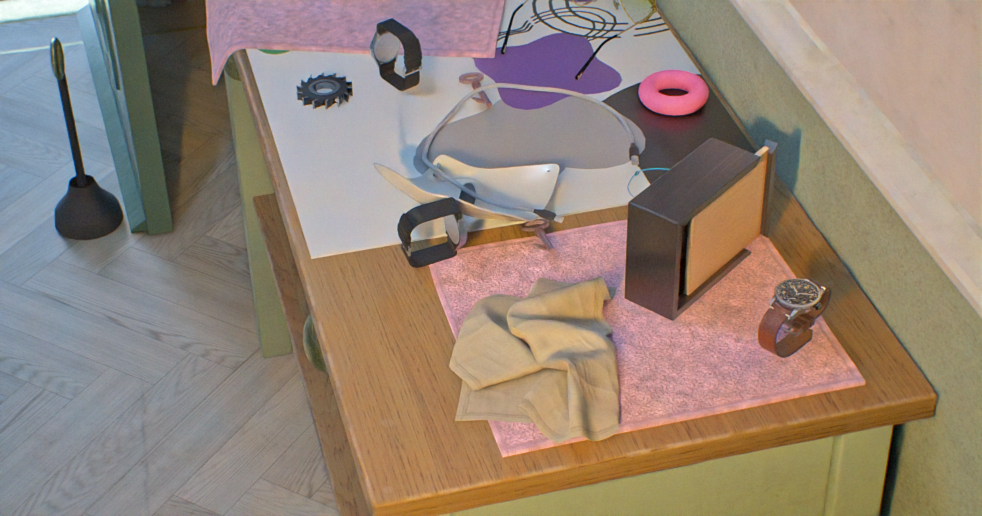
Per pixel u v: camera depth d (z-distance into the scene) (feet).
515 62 6.402
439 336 5.162
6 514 8.335
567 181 5.782
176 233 10.113
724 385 4.944
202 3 12.296
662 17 6.661
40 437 8.754
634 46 6.476
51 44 9.481
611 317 5.197
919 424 5.107
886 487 5.420
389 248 5.516
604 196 5.709
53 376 9.123
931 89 4.677
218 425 8.794
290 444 8.672
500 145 5.963
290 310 7.866
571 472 4.729
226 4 6.766
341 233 5.572
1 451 8.681
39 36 11.952
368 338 5.161
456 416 4.873
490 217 5.492
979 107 4.442
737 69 6.054
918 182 4.774
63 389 9.040
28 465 8.596
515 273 5.377
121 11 9.213
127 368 9.162
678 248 5.018
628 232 5.105
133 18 9.255
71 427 8.808
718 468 5.040
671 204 5.030
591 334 4.983
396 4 6.737
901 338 5.122
